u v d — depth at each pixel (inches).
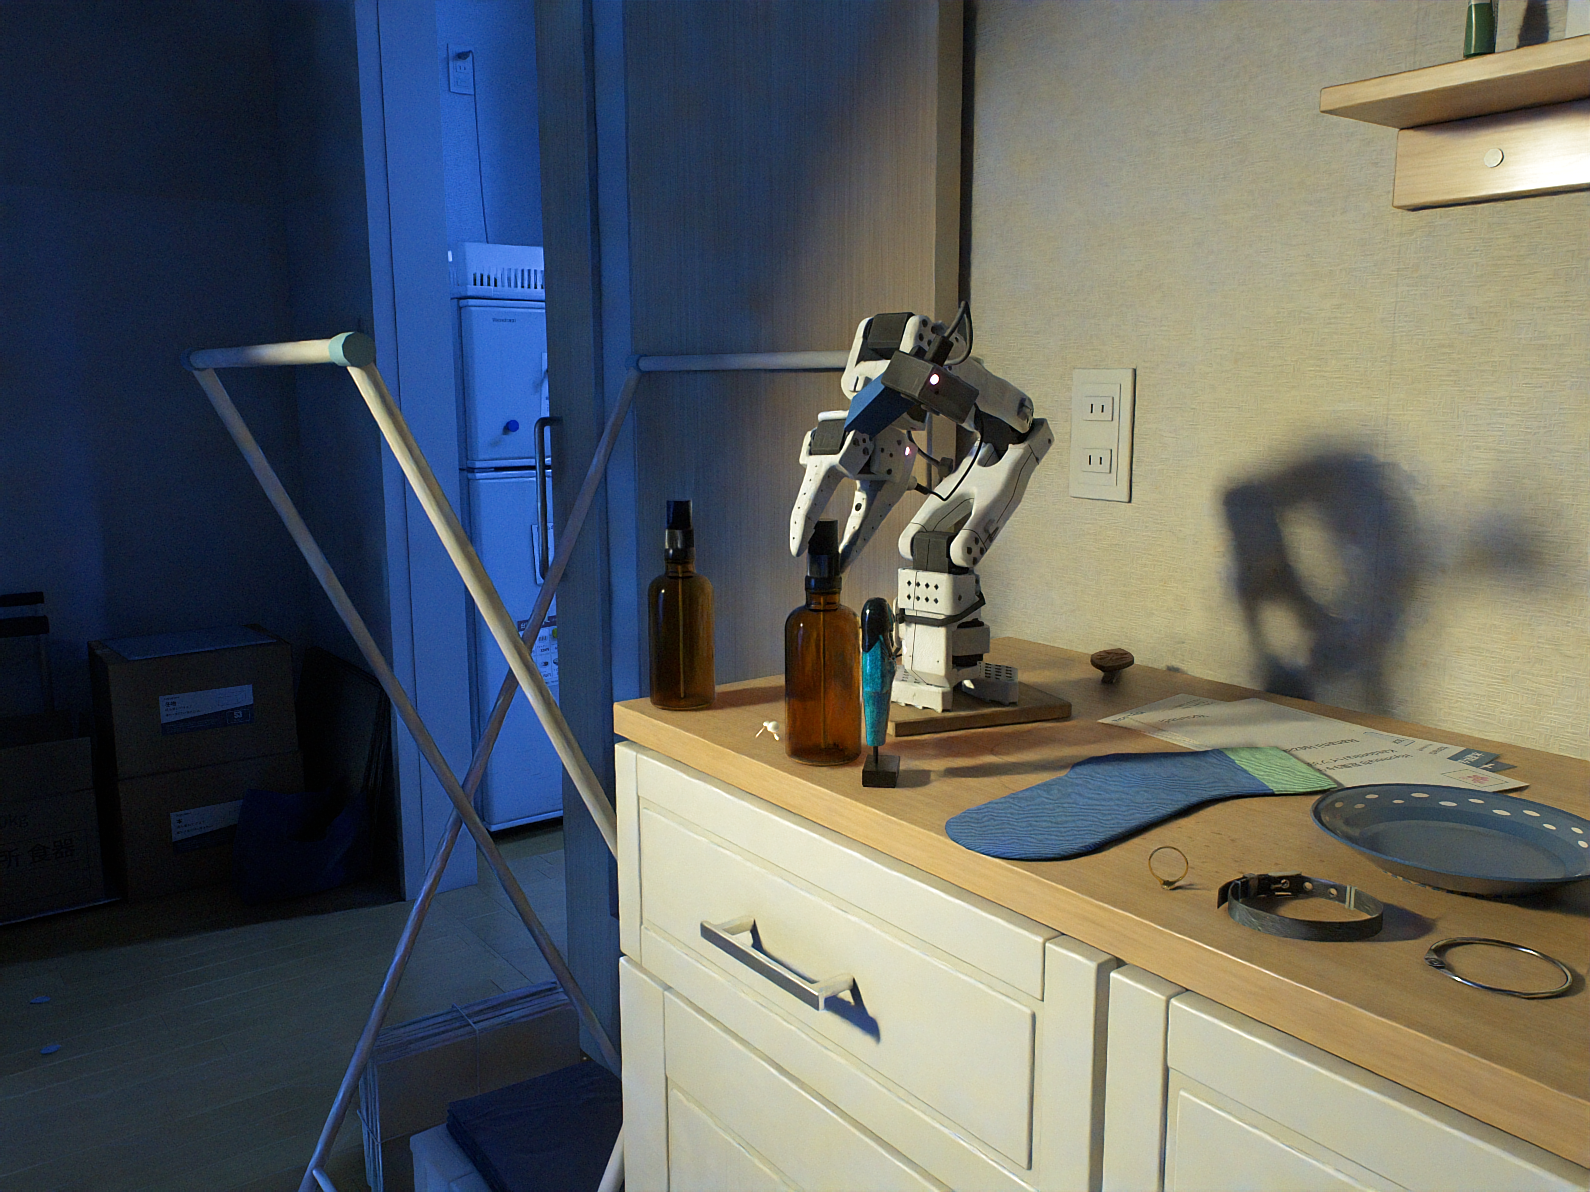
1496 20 33.13
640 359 66.68
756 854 33.50
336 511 120.04
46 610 116.16
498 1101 60.29
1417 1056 19.63
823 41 53.87
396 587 104.62
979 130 49.83
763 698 40.17
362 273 107.72
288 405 126.22
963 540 35.28
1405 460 37.60
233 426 54.91
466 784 64.49
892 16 50.37
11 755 101.68
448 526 40.06
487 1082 70.27
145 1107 78.08
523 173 137.48
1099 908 24.48
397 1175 68.00
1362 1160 20.26
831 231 54.69
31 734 111.50
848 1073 31.15
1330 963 21.88
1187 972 22.96
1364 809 28.14
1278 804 30.06
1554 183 33.14
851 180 53.32
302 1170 71.75
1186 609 44.29
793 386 57.95
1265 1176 21.75
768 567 60.97
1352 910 24.06
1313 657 40.61
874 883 29.58
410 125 100.50
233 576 125.23
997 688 37.48
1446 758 33.53
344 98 106.83
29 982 94.41
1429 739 35.49
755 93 58.04
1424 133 35.64
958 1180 28.23
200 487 122.43
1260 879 24.56
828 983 30.18
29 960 97.98
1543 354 34.33
